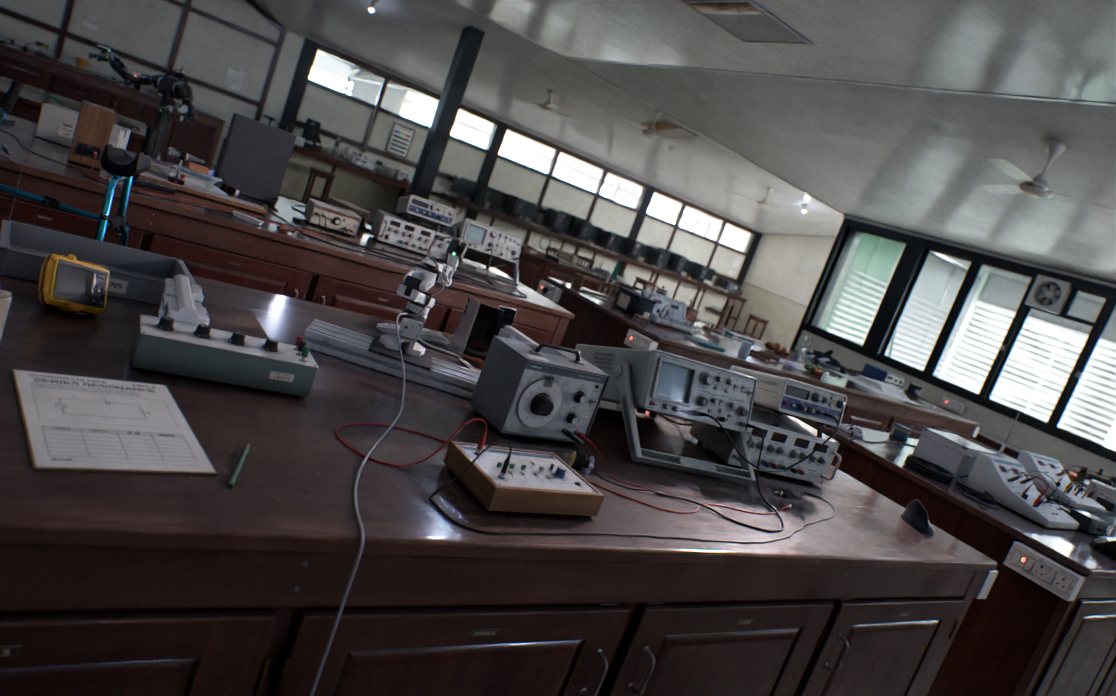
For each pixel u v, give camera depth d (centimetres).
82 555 85.5
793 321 1558.2
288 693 104.0
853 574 176.7
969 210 688.1
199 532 90.1
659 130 1109.1
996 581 271.3
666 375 188.8
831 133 694.2
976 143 564.0
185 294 145.2
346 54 1105.1
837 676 185.4
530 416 165.9
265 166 372.1
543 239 1386.1
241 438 117.1
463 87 904.9
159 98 943.8
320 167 1138.2
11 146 276.0
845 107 627.3
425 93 1187.5
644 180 1446.2
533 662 127.4
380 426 143.4
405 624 110.8
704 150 1157.3
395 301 338.9
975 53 435.8
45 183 259.4
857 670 189.9
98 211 270.1
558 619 127.4
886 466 311.3
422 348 185.2
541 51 913.9
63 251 171.5
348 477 117.7
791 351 674.8
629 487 161.6
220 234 293.6
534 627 125.0
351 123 1145.7
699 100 802.1
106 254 176.4
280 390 139.4
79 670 88.4
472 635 118.3
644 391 186.2
